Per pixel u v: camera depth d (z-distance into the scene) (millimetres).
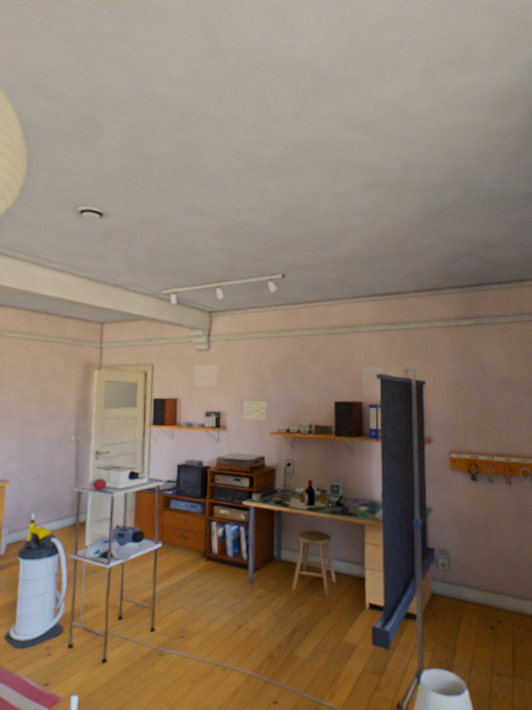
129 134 1748
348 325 4617
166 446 5678
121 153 1887
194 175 2068
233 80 1442
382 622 1832
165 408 5375
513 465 3764
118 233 2833
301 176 2066
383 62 1359
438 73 1404
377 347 4445
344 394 4571
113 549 3103
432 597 3904
